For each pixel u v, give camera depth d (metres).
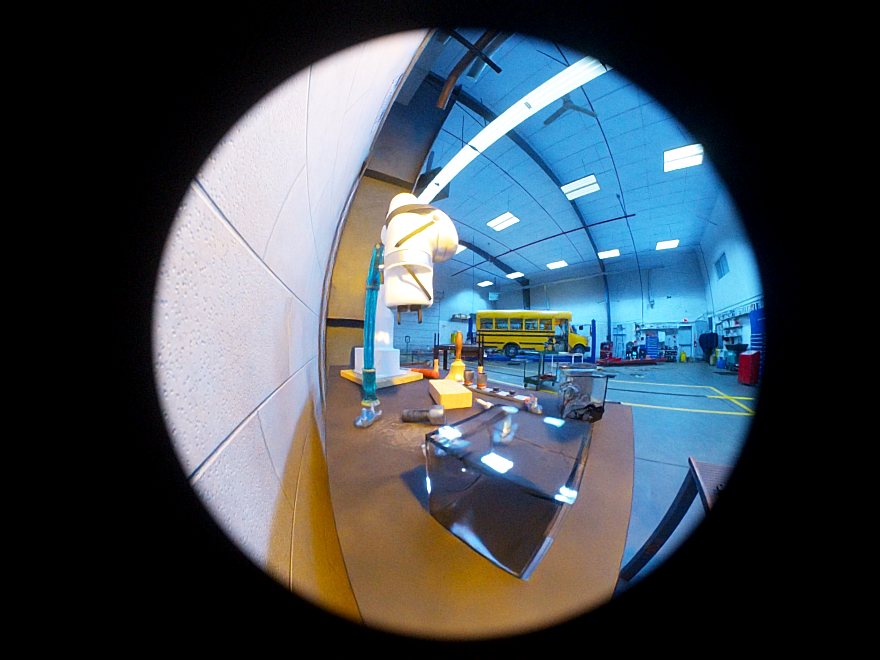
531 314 9.344
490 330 9.914
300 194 0.183
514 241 9.924
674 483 0.416
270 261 0.160
